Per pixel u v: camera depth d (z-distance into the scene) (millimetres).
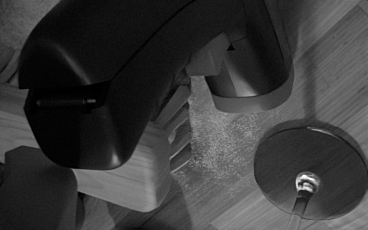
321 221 327
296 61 275
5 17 328
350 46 260
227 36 217
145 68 140
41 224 98
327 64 270
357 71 266
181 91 300
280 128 300
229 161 326
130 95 132
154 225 384
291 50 273
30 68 123
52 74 121
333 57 267
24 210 102
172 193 359
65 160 136
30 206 105
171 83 156
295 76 280
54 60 119
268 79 236
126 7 138
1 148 302
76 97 127
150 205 279
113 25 132
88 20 127
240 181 332
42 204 107
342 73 270
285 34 255
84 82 120
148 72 141
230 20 197
